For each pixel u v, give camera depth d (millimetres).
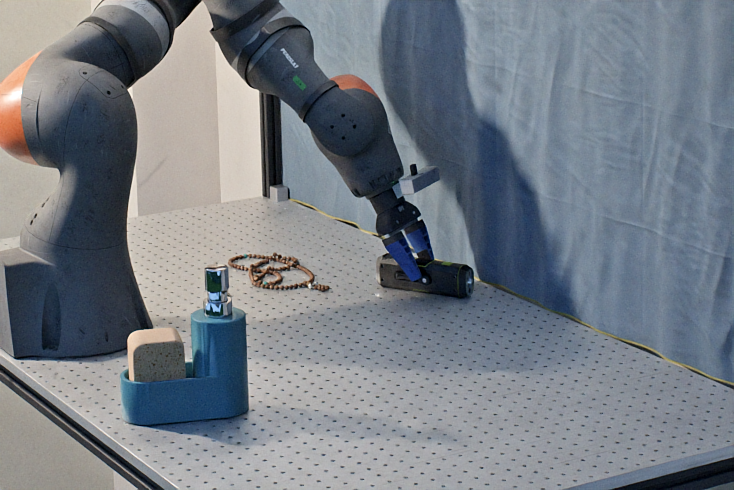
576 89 3208
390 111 3714
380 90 3744
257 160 4263
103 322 3196
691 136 2973
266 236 3832
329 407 2929
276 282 3523
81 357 3184
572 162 3242
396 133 3709
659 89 3025
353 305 3397
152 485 2782
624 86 3097
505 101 3391
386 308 3374
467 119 3491
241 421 2887
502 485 2629
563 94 3239
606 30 3116
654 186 3069
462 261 3572
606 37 3118
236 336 2884
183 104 4357
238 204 4071
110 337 3197
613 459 2701
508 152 3399
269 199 4101
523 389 2974
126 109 3178
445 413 2890
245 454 2764
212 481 2675
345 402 2947
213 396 2889
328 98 3380
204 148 4397
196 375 2905
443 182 3591
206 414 2892
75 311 3187
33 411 4516
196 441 2817
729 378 2967
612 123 3130
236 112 4322
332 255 3692
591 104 3173
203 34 4354
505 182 3421
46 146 3164
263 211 4011
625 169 3119
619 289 3163
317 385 3021
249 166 4299
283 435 2828
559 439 2778
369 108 3391
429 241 3475
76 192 3165
